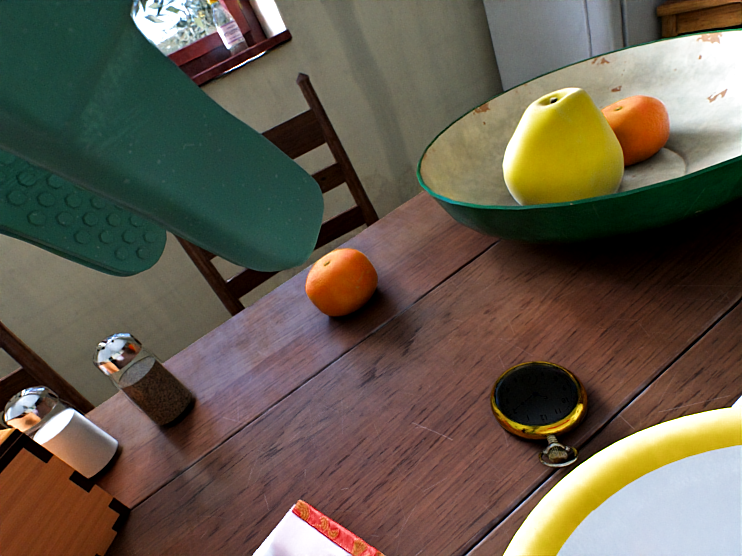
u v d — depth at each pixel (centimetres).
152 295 145.8
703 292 24.9
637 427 20.5
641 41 127.6
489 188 41.8
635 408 21.3
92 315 139.4
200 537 25.7
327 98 150.2
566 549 14.0
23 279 127.5
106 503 28.4
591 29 125.3
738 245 26.5
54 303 133.3
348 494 23.9
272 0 133.1
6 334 65.4
